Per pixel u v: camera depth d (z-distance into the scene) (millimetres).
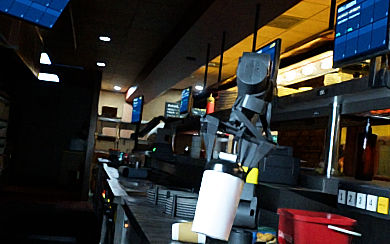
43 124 13809
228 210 988
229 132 1082
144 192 3052
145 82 9809
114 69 10215
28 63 6619
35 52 7219
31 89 13930
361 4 1583
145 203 2390
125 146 14347
